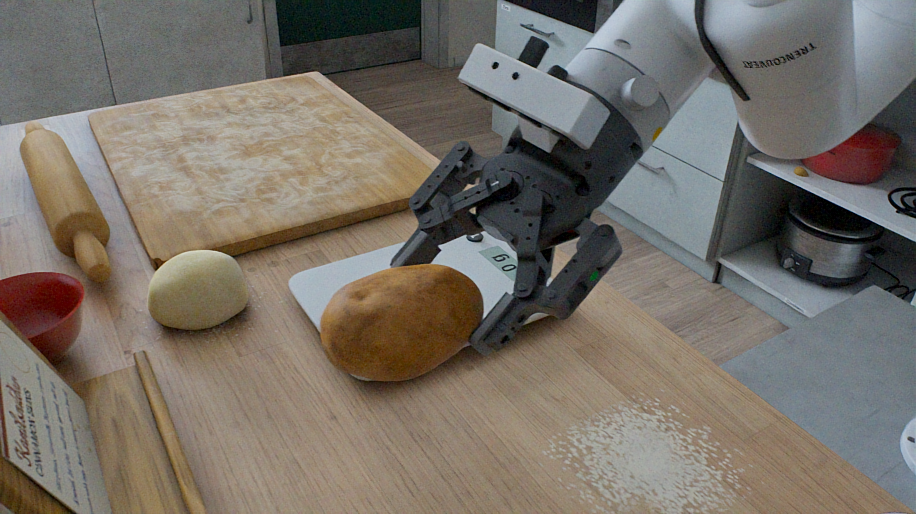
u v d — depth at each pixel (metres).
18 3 2.413
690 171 2.195
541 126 0.409
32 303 0.617
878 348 0.850
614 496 0.495
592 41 0.466
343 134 0.968
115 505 0.463
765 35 0.393
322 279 0.679
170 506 0.463
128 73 2.711
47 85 2.582
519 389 0.584
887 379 0.804
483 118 3.485
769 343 0.856
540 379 0.594
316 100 1.075
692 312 2.193
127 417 0.529
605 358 0.618
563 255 0.756
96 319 0.650
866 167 1.884
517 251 0.435
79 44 2.574
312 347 0.623
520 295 0.427
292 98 1.081
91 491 0.447
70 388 0.531
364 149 0.929
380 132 0.976
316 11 3.760
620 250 0.436
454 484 0.502
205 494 0.489
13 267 0.718
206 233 0.746
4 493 0.354
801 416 0.753
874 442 0.723
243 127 0.984
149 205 0.794
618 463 0.520
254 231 0.751
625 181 2.460
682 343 0.637
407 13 4.038
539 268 0.443
